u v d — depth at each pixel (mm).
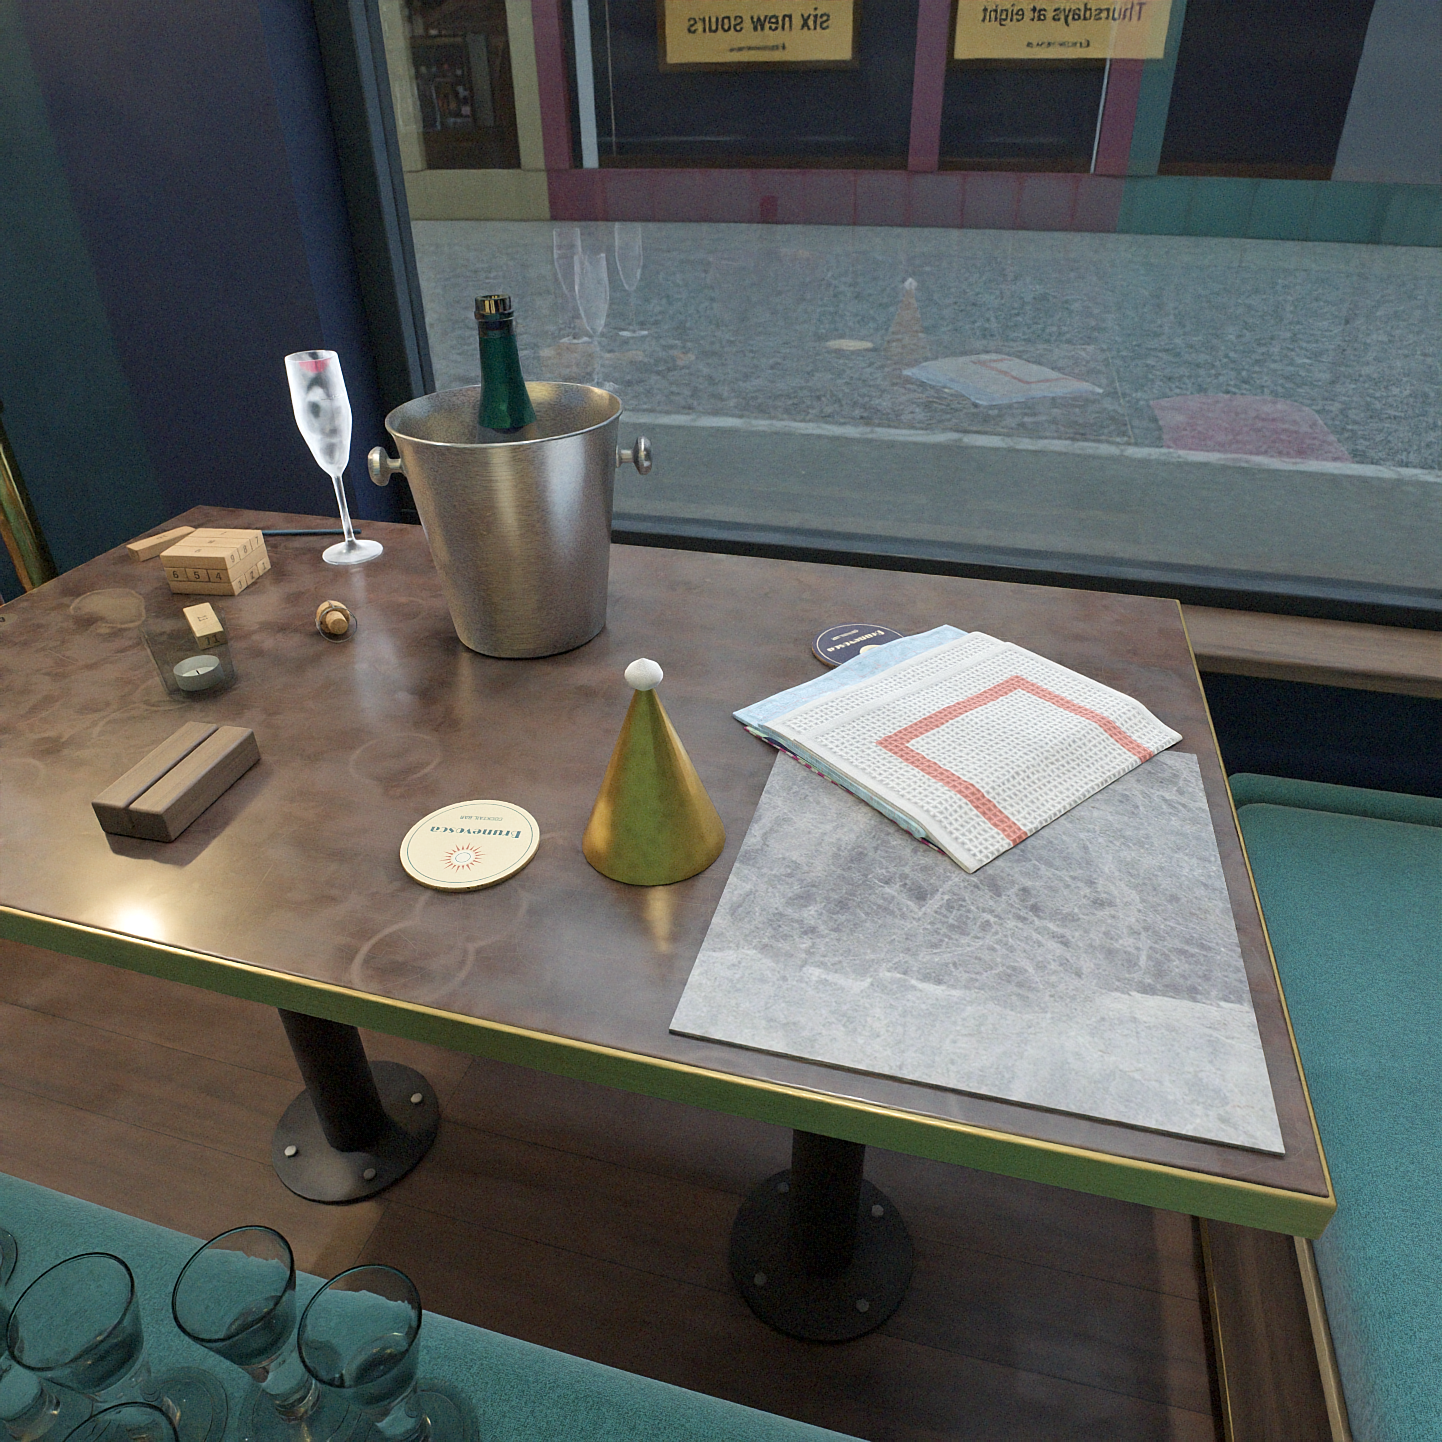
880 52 1070
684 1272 1165
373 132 1234
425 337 1385
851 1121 511
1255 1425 875
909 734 764
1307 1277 785
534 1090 1386
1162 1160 474
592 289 1289
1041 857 663
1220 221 1067
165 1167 1282
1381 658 1136
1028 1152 488
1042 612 982
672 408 1345
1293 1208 460
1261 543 1232
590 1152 1302
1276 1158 473
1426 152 986
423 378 1419
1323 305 1082
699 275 1245
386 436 1448
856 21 1061
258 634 960
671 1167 1283
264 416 1367
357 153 1246
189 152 1197
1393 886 1043
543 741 794
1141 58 1011
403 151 1259
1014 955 588
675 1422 624
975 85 1063
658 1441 614
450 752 782
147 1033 1472
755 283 1232
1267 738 1223
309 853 678
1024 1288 1142
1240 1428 909
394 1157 1288
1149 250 1100
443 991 572
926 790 702
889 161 1123
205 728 764
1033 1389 1049
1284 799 1196
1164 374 1162
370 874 659
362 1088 1260
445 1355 659
